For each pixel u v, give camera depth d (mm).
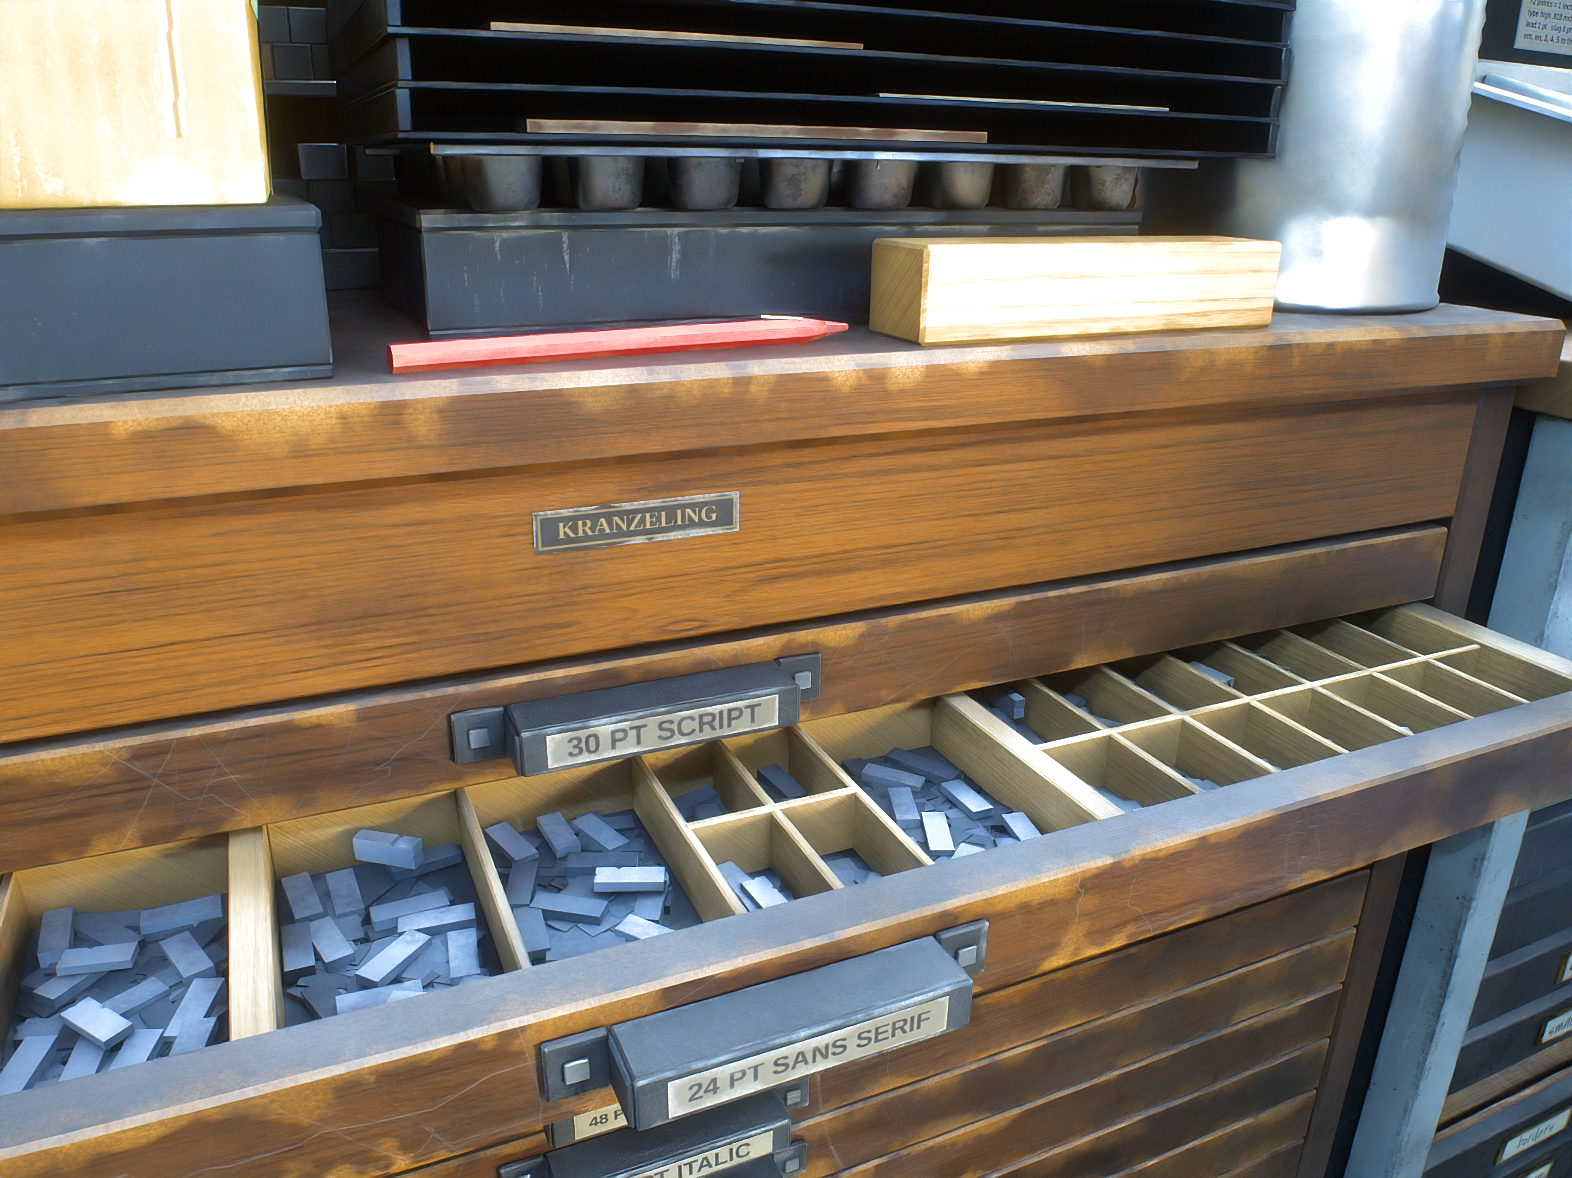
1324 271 510
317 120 704
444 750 375
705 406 361
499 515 358
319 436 317
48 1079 292
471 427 333
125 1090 258
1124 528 467
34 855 332
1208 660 540
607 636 387
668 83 510
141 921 350
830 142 370
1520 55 1185
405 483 334
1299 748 450
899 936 327
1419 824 421
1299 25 481
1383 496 527
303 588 341
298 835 379
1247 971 605
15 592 309
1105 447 449
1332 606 536
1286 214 507
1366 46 477
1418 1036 676
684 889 381
